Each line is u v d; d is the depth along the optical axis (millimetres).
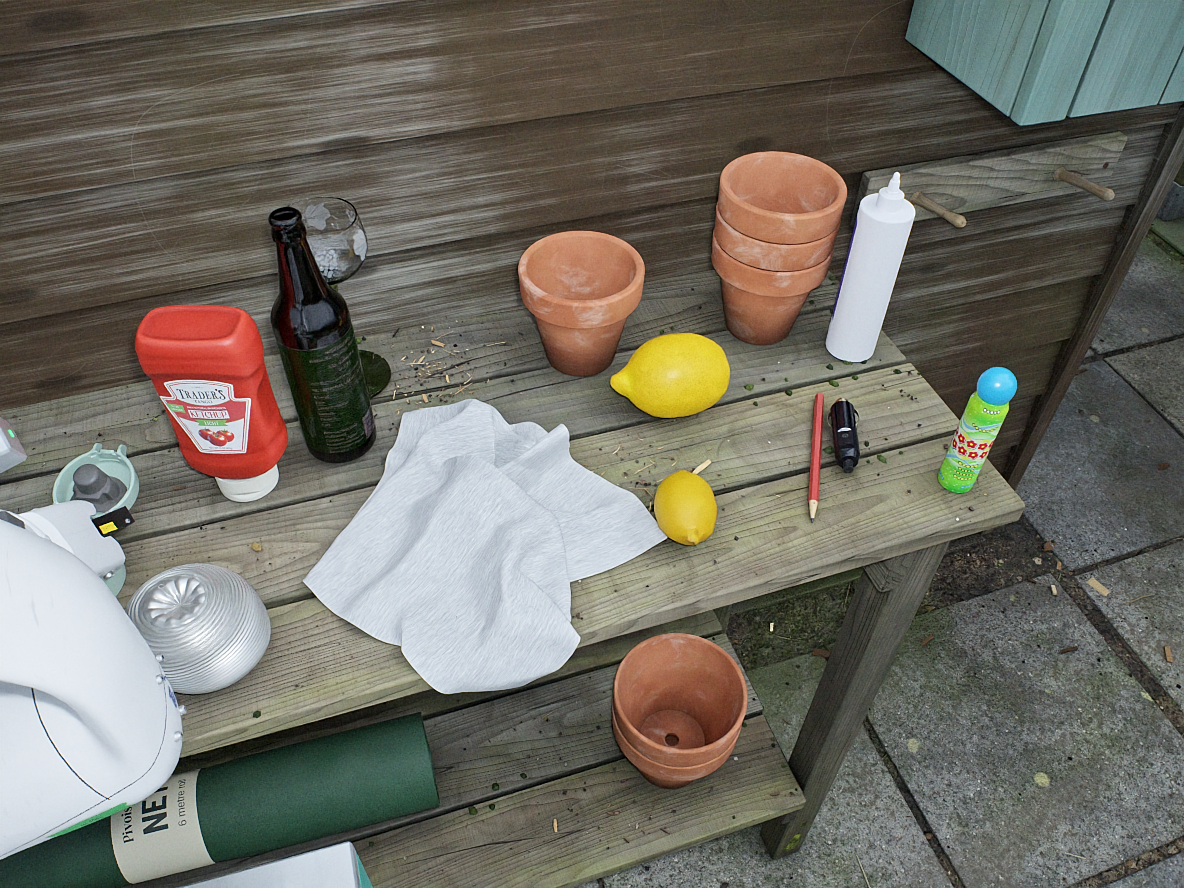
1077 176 1068
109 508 700
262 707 629
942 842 1346
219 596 609
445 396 841
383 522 728
